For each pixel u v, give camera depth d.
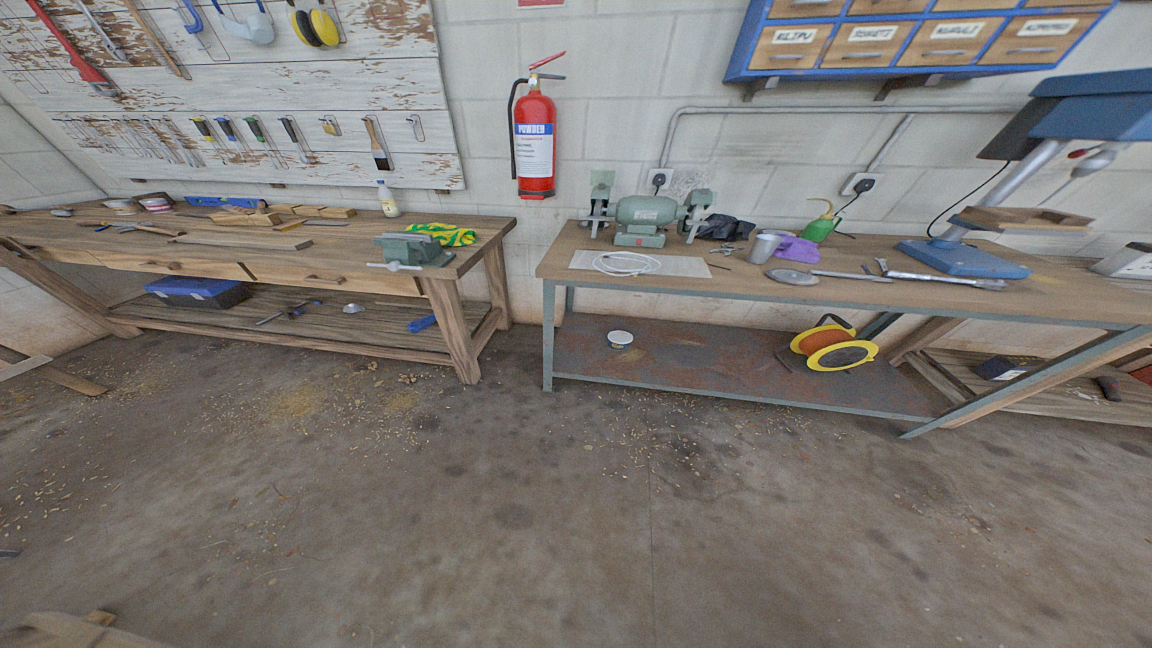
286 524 1.048
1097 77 0.723
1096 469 1.208
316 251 1.100
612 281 0.953
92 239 1.211
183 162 1.543
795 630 0.831
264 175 1.518
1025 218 0.819
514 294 1.879
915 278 0.886
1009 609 0.866
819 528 1.036
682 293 0.967
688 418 1.414
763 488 1.148
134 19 1.126
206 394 1.540
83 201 1.775
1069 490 1.140
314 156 1.399
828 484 1.160
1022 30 0.695
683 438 1.324
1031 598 0.885
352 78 1.145
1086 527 1.038
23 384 1.599
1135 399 1.277
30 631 0.671
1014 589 0.902
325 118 1.239
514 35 1.009
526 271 1.731
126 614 0.859
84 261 1.369
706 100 1.047
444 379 1.626
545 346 1.283
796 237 1.135
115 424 1.390
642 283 0.939
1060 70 0.866
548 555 0.973
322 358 1.768
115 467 1.220
